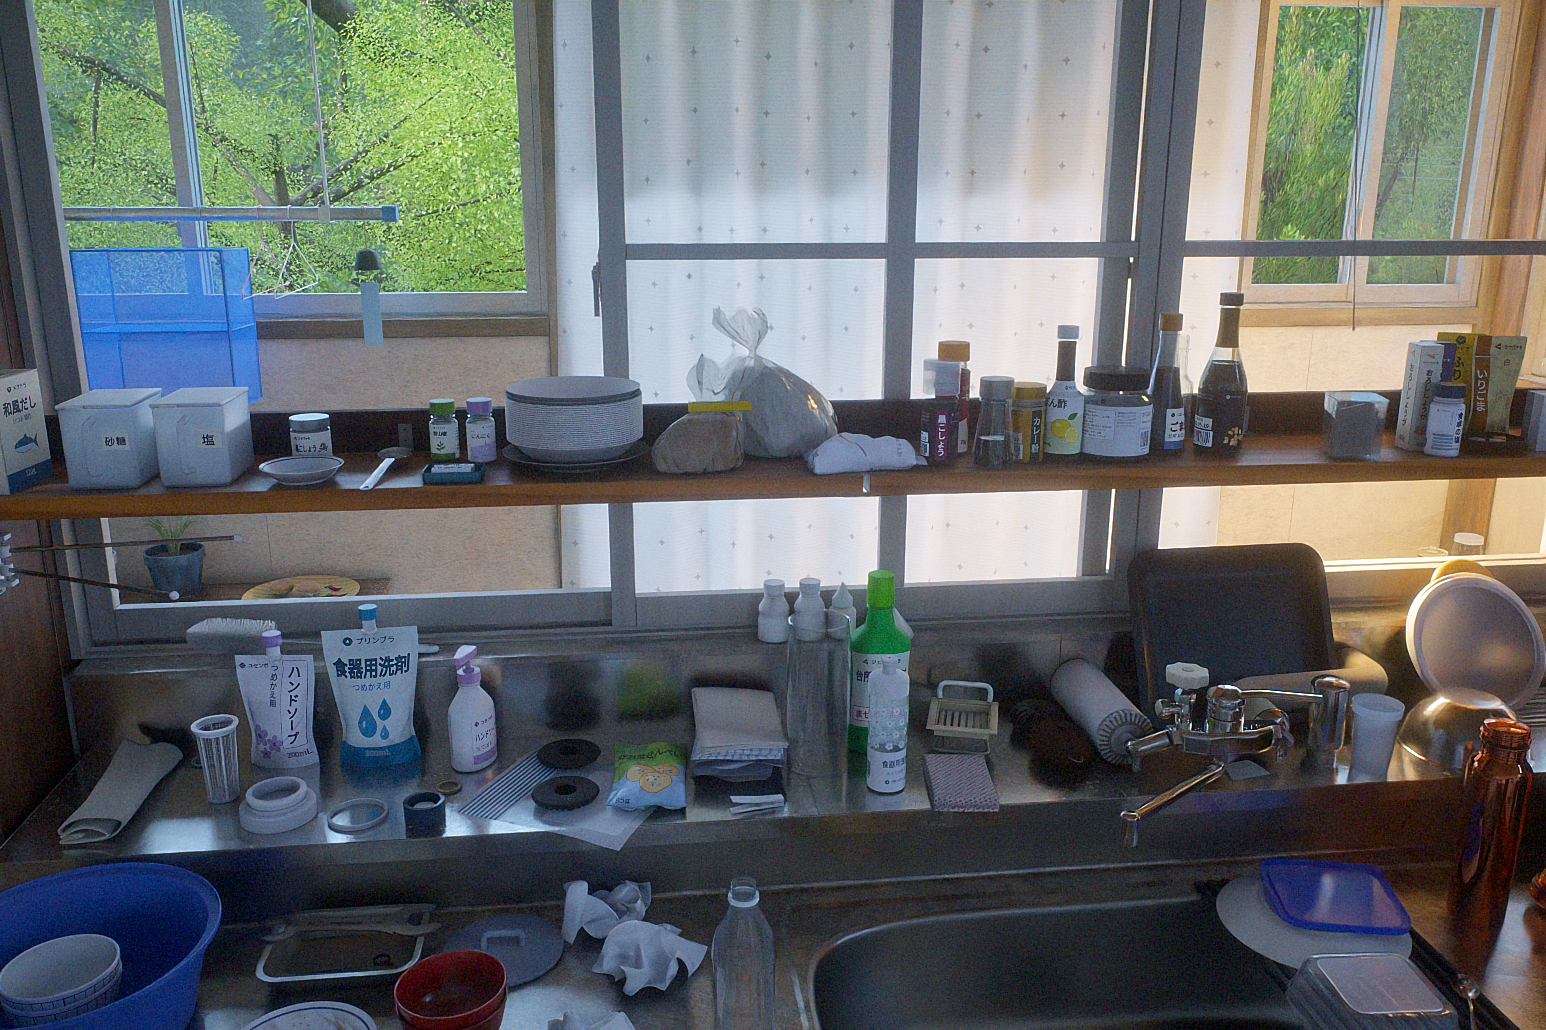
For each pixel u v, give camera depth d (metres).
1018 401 1.702
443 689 1.863
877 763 1.720
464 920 1.626
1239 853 1.774
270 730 1.775
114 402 1.552
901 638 1.808
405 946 1.569
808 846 1.686
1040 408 1.702
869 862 1.704
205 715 1.829
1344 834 1.787
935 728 1.827
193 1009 1.433
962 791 1.695
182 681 1.811
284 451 1.769
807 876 1.698
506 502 1.603
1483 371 1.849
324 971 1.503
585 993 1.482
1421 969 1.525
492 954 1.541
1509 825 1.581
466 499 1.595
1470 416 1.870
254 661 1.774
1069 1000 1.703
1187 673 1.750
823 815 1.673
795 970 1.532
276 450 1.767
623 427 1.643
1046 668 1.976
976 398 1.882
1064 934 1.681
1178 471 1.705
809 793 1.730
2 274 1.673
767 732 1.805
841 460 1.653
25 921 1.477
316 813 1.672
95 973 1.446
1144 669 1.934
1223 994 1.722
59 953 1.445
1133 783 1.761
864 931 1.619
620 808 1.671
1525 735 1.561
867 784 1.747
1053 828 1.726
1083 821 1.728
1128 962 1.703
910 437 1.876
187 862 1.580
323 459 1.654
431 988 1.405
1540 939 1.598
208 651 1.867
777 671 1.921
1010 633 1.960
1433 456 1.771
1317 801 1.762
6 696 1.653
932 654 1.945
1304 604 2.012
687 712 1.920
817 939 1.594
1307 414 1.944
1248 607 1.997
